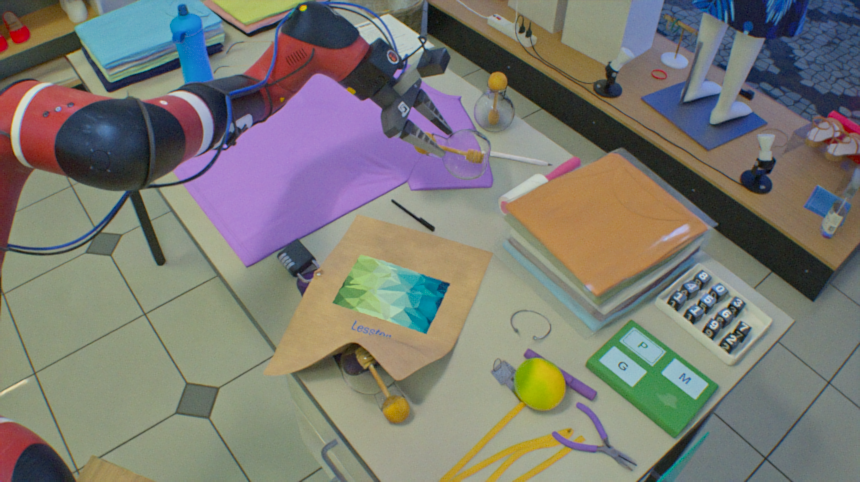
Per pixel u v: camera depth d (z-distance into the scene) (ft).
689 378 3.381
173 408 6.362
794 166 7.963
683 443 4.809
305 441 4.307
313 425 3.806
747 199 7.528
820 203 7.479
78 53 5.610
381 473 3.104
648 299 3.825
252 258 3.991
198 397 6.453
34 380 6.510
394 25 5.878
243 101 3.095
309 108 5.002
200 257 7.695
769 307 3.785
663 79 9.182
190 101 2.707
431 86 5.238
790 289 7.452
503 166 4.598
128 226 8.020
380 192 4.396
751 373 6.680
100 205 8.268
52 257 7.659
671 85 9.086
